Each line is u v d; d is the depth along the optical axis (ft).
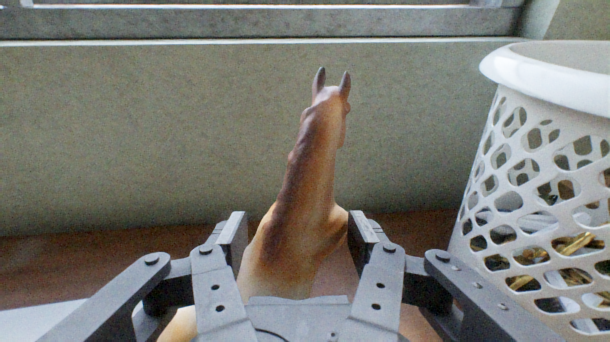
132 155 1.230
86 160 1.223
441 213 1.474
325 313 0.248
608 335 0.660
